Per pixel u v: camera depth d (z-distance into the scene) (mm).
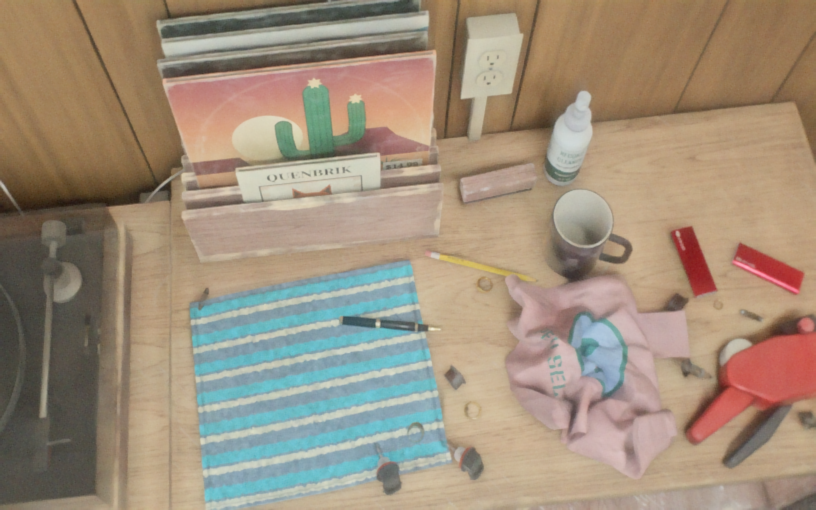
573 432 1082
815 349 1119
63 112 1172
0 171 1279
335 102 1029
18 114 1166
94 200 1375
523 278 1211
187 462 1134
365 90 1016
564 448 1123
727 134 1295
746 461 1108
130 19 1030
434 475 1116
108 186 1343
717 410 1099
